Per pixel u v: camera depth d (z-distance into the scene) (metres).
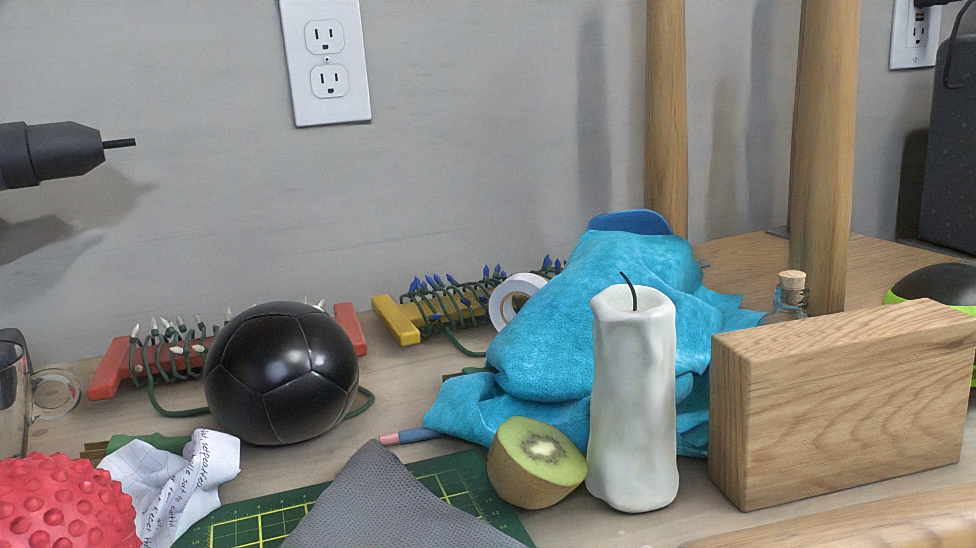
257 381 0.460
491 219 0.769
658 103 0.669
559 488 0.387
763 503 0.394
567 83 0.755
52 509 0.306
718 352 0.396
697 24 0.782
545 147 0.766
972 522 0.326
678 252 0.552
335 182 0.710
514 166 0.761
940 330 0.391
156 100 0.644
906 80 0.885
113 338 0.685
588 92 0.765
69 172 0.563
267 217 0.699
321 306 0.673
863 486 0.409
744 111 0.827
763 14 0.803
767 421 0.380
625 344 0.379
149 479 0.450
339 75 0.679
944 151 0.805
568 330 0.494
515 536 0.384
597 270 0.514
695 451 0.432
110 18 0.618
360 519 0.391
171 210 0.672
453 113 0.728
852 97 0.503
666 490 0.399
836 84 0.498
